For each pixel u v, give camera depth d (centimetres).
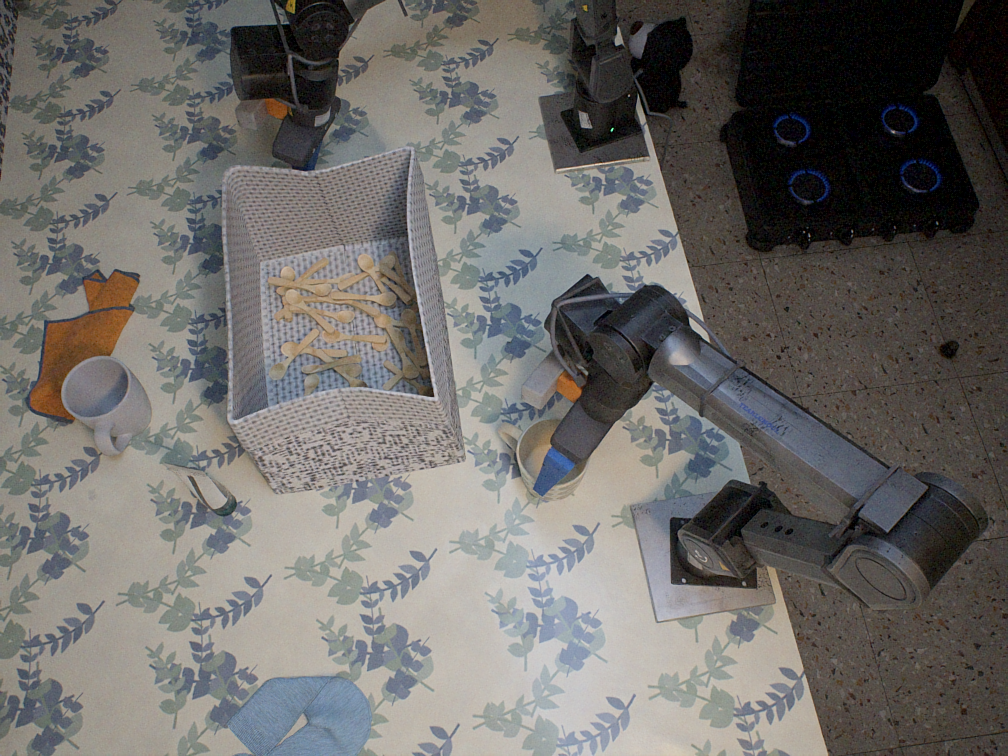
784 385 209.6
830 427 65.5
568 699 95.8
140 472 107.8
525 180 124.8
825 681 181.7
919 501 61.2
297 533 104.2
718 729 94.2
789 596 189.0
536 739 94.2
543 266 118.8
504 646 98.3
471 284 117.8
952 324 215.4
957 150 226.8
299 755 93.7
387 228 117.7
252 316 110.9
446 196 123.9
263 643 99.0
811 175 222.0
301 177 101.8
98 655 98.8
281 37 90.6
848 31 222.8
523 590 100.8
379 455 102.6
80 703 96.7
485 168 125.8
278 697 96.0
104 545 104.1
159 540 104.2
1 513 106.0
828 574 68.1
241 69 92.0
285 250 118.0
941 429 204.1
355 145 128.0
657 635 98.4
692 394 69.6
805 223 218.4
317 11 87.9
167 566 102.9
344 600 100.8
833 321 216.4
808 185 220.7
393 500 105.6
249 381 102.9
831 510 64.3
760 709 95.0
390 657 98.1
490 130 128.6
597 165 124.6
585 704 95.6
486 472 106.8
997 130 234.1
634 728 94.5
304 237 115.8
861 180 223.4
